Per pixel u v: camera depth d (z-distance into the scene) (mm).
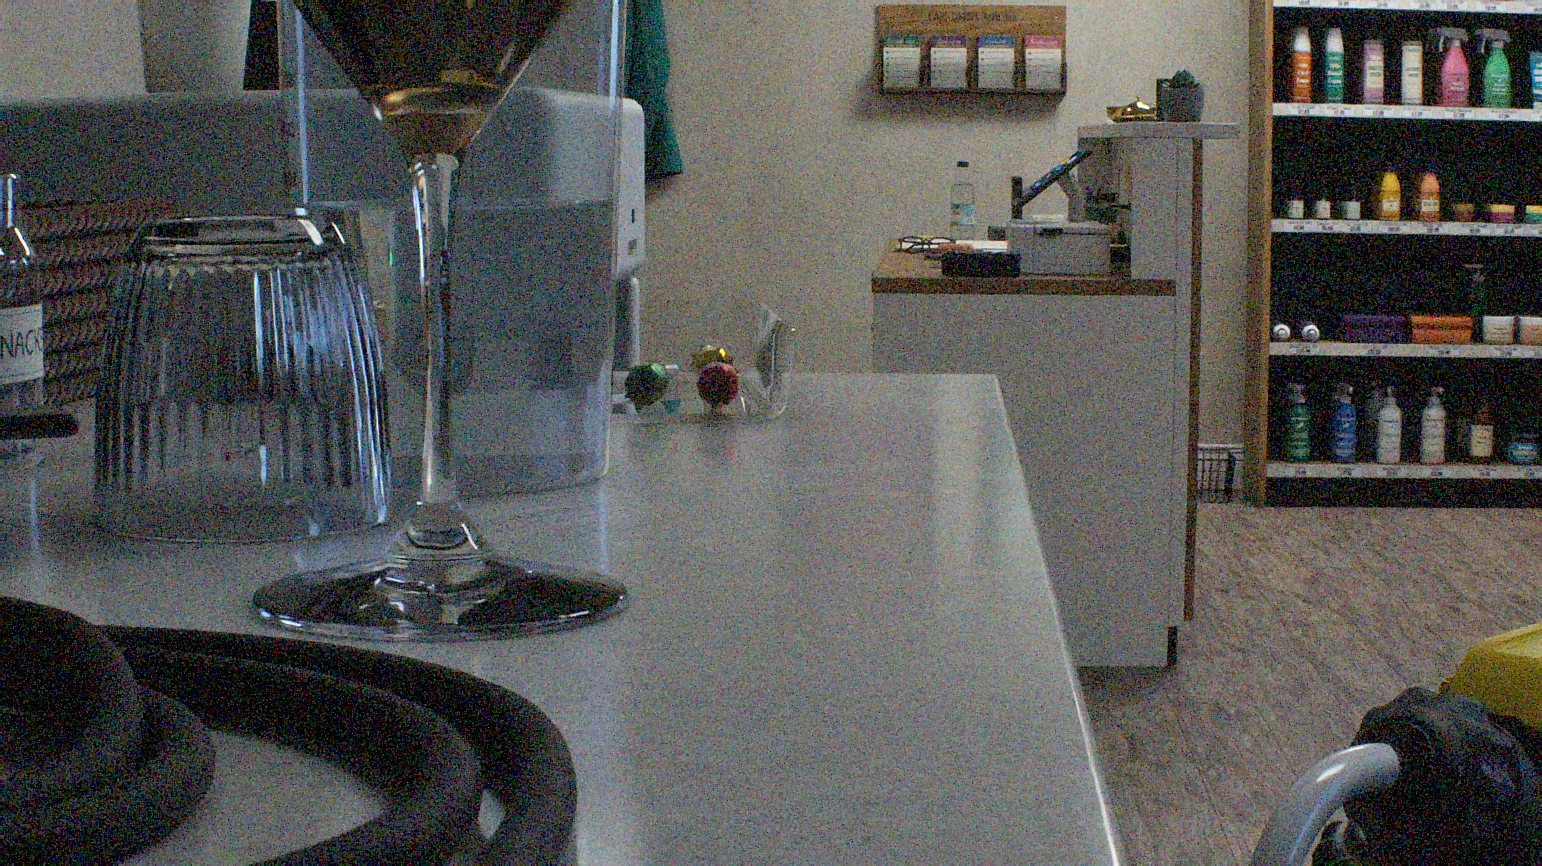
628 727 446
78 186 1184
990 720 452
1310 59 6717
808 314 7183
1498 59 6674
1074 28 7037
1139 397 4703
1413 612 5286
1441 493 6802
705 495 736
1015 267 4722
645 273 7201
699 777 411
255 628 533
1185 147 4643
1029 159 7090
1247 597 5480
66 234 953
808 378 1092
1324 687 4565
